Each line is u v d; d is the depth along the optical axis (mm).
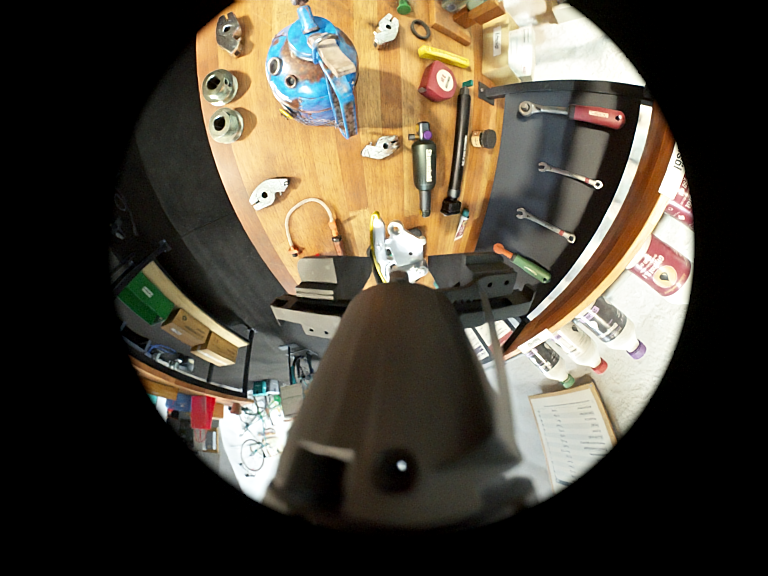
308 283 81
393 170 261
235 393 459
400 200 305
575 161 143
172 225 337
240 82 66
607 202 112
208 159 378
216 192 494
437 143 268
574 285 168
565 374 145
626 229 63
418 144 220
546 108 128
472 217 472
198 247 522
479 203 452
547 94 125
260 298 1001
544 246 255
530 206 265
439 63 142
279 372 1771
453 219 426
